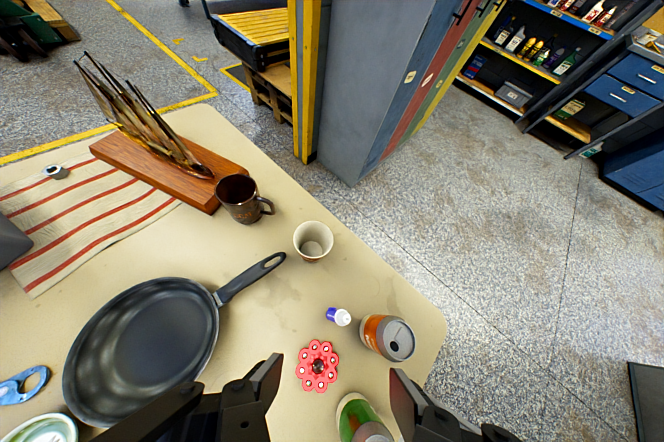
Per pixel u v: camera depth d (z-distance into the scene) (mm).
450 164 1832
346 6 729
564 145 2423
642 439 1008
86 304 312
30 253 329
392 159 1718
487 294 1261
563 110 2159
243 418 52
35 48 1460
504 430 63
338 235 451
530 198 1807
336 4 747
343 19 764
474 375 1025
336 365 325
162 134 330
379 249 1275
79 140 1257
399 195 1531
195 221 407
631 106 1745
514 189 1828
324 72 987
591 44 1966
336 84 976
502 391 1013
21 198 367
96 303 315
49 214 363
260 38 1139
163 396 64
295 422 291
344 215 1351
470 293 1243
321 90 1061
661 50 1561
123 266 346
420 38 655
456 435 60
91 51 1678
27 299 302
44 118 1287
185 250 377
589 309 1348
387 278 423
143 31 1955
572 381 1100
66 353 282
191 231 396
